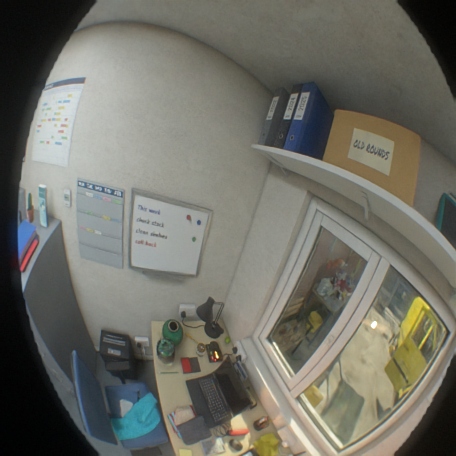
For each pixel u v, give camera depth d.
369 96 0.365
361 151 0.344
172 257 0.934
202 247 1.028
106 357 0.587
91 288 0.618
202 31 0.444
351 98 0.470
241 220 1.142
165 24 0.354
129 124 0.528
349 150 0.382
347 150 0.389
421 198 0.261
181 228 0.902
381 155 0.284
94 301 0.650
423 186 0.248
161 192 0.769
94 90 0.296
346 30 0.186
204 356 0.967
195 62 0.577
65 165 0.304
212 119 0.769
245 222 1.169
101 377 0.539
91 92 0.286
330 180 0.536
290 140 0.606
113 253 0.685
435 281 0.161
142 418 0.418
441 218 0.124
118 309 0.805
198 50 0.549
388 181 0.268
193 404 0.600
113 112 0.441
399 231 0.350
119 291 0.779
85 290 0.580
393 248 0.419
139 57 0.392
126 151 0.572
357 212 0.543
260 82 0.805
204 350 0.944
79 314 0.526
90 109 0.328
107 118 0.430
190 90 0.638
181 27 0.402
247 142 0.936
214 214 1.007
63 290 0.335
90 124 0.364
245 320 1.096
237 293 1.234
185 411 0.516
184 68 0.564
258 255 1.080
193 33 0.458
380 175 0.291
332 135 0.439
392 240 0.385
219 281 1.252
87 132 0.367
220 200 0.994
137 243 0.765
